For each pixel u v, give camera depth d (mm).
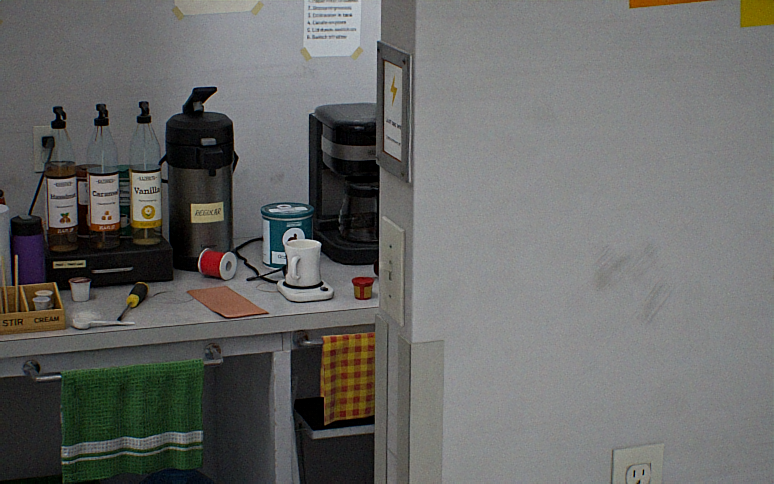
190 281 4225
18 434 4546
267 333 3997
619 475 2222
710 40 2122
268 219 4303
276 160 4598
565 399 2175
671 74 2116
